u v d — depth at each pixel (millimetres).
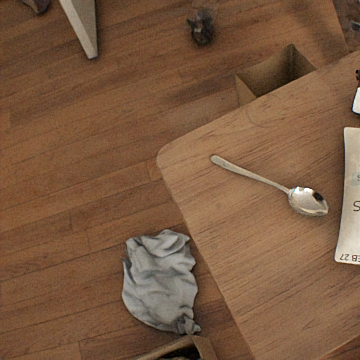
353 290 556
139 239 1348
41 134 1630
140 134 1541
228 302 584
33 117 1676
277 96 712
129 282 1277
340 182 626
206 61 1631
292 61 1202
